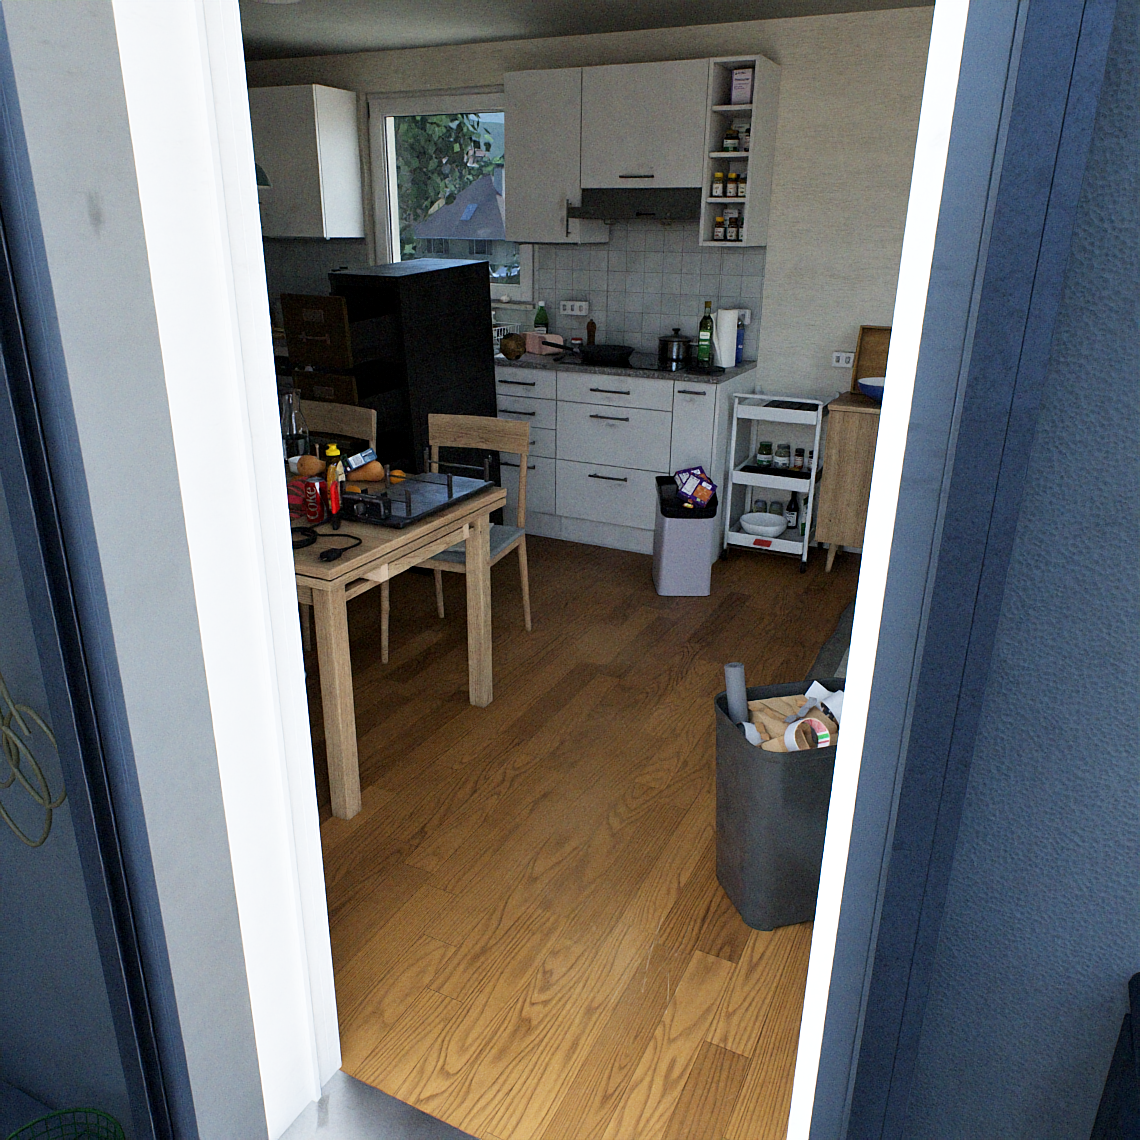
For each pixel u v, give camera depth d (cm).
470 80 481.8
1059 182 53.9
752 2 380.6
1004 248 56.1
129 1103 142.5
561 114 429.6
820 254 431.9
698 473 407.3
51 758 133.6
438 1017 190.8
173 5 109.1
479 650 305.6
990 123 58.6
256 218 125.6
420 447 407.2
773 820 201.8
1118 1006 73.9
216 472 126.6
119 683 118.6
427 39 465.5
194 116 114.2
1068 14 51.4
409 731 297.7
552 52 458.5
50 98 97.9
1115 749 68.0
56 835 139.6
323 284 562.0
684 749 289.4
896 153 405.5
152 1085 143.1
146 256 111.3
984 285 57.2
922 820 69.9
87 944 145.6
